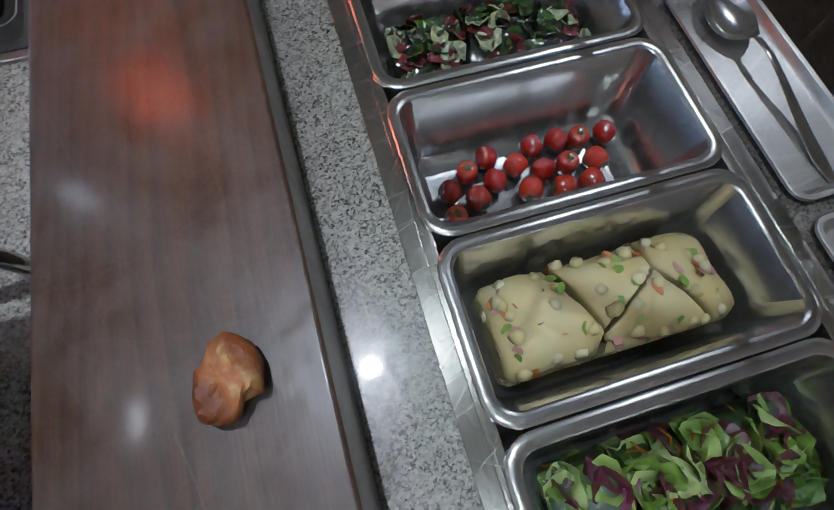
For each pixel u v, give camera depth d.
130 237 0.302
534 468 0.431
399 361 0.375
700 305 0.434
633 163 0.549
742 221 0.434
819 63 0.859
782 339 0.380
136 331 0.280
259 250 0.300
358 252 0.408
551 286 0.425
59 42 0.358
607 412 0.358
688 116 0.465
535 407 0.360
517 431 0.513
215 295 0.289
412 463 0.349
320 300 0.316
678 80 0.473
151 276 0.293
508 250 0.432
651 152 0.523
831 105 0.460
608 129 0.534
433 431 0.357
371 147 0.446
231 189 0.315
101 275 0.292
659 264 0.435
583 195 0.425
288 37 0.493
